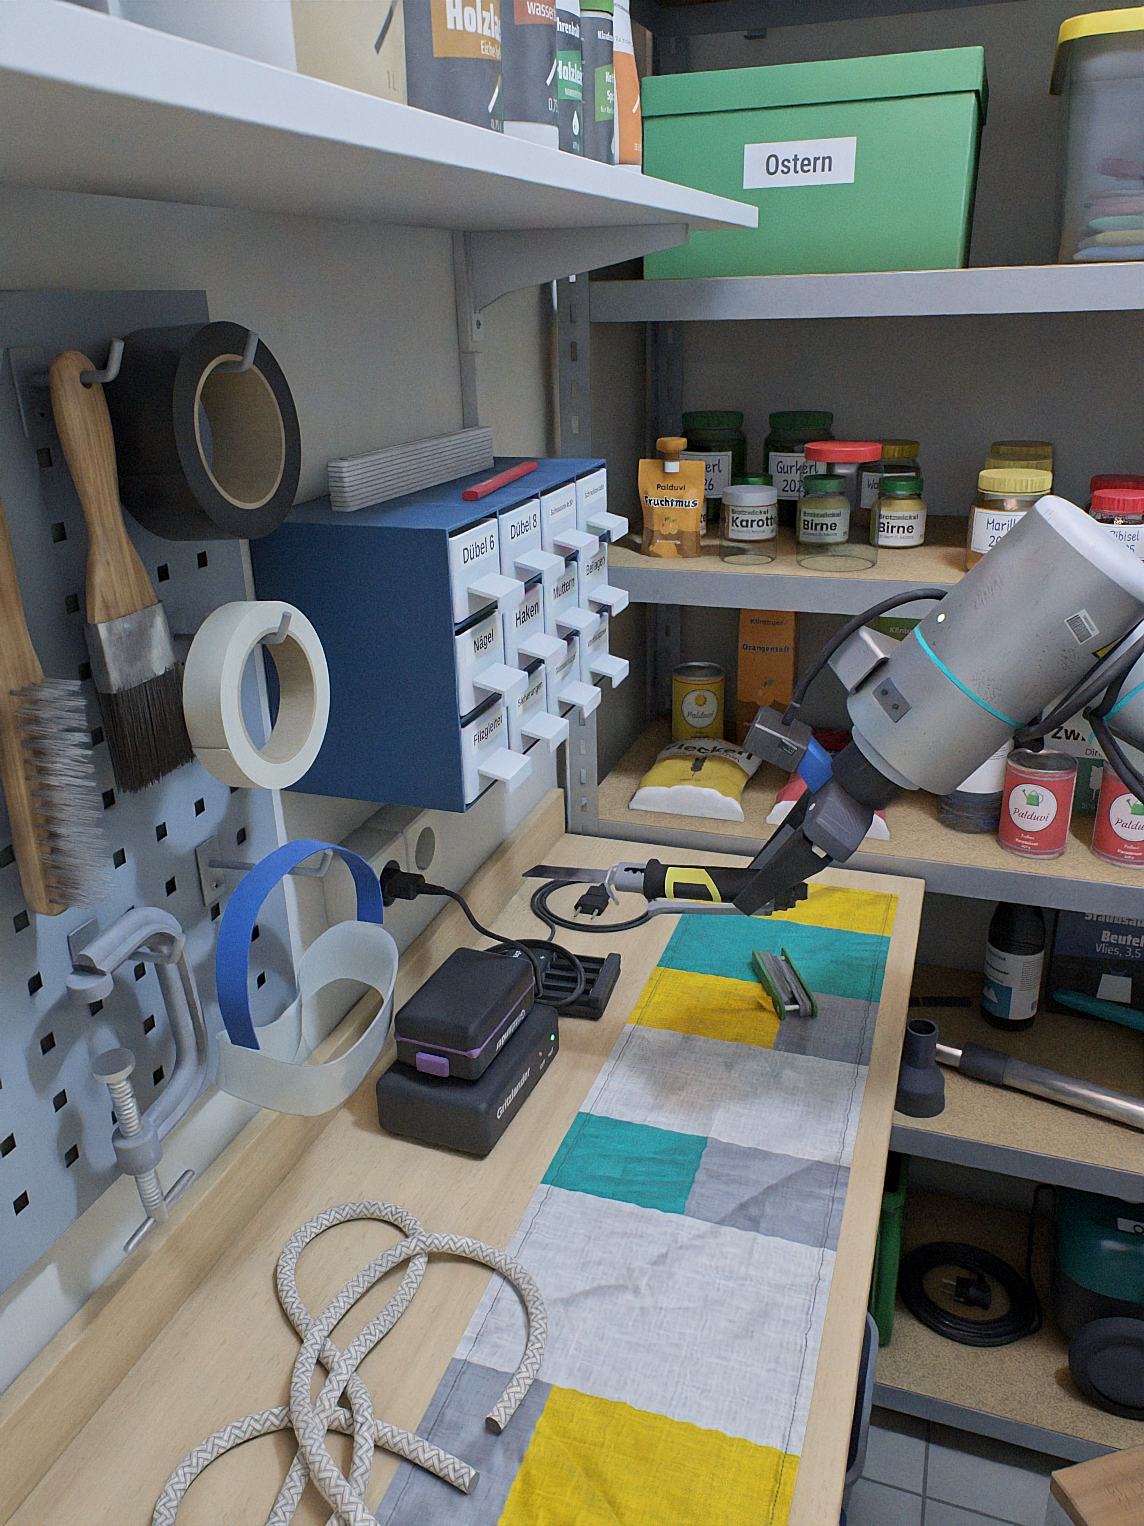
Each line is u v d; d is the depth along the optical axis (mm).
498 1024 930
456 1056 904
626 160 935
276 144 432
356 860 814
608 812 1473
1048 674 741
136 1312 746
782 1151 916
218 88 363
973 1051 1538
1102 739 759
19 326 579
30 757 566
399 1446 682
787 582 1272
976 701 754
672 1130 941
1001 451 1423
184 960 680
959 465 1573
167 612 703
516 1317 775
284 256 814
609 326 1491
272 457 683
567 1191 880
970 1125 1465
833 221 1186
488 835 1272
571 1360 743
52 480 608
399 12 499
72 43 308
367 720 823
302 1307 775
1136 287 1074
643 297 1217
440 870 1161
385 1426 692
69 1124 668
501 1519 650
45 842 577
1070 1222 1584
